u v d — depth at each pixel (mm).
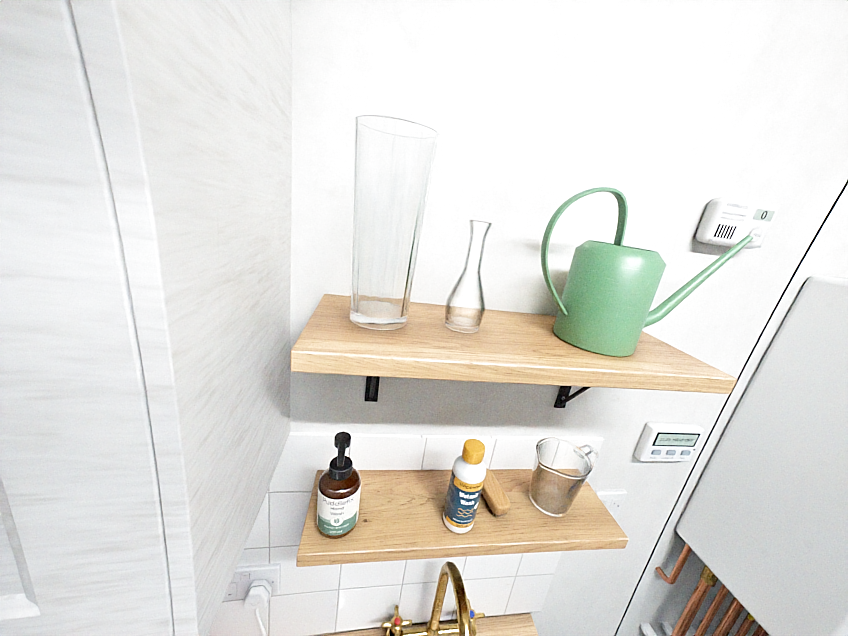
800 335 682
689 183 578
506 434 705
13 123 173
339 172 487
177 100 210
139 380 226
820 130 582
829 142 593
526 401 684
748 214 578
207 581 320
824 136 587
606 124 522
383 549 520
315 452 636
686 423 775
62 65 168
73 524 255
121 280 204
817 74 549
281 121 410
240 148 302
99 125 178
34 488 241
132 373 223
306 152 471
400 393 630
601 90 504
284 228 465
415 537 546
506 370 388
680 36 498
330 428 633
